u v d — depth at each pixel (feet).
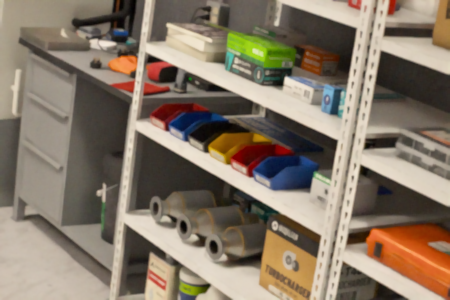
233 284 12.754
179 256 13.457
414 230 11.045
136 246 15.371
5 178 18.159
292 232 12.300
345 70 14.255
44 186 16.868
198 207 14.324
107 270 16.411
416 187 10.170
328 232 11.193
